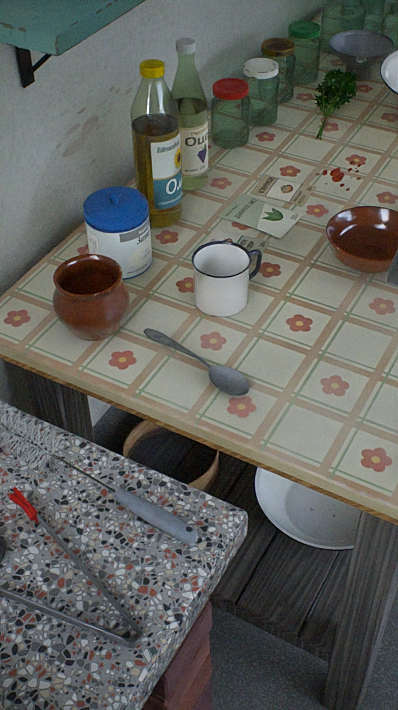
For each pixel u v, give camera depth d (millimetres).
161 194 1350
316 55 1882
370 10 2069
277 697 1597
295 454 1039
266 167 1535
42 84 1244
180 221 1413
